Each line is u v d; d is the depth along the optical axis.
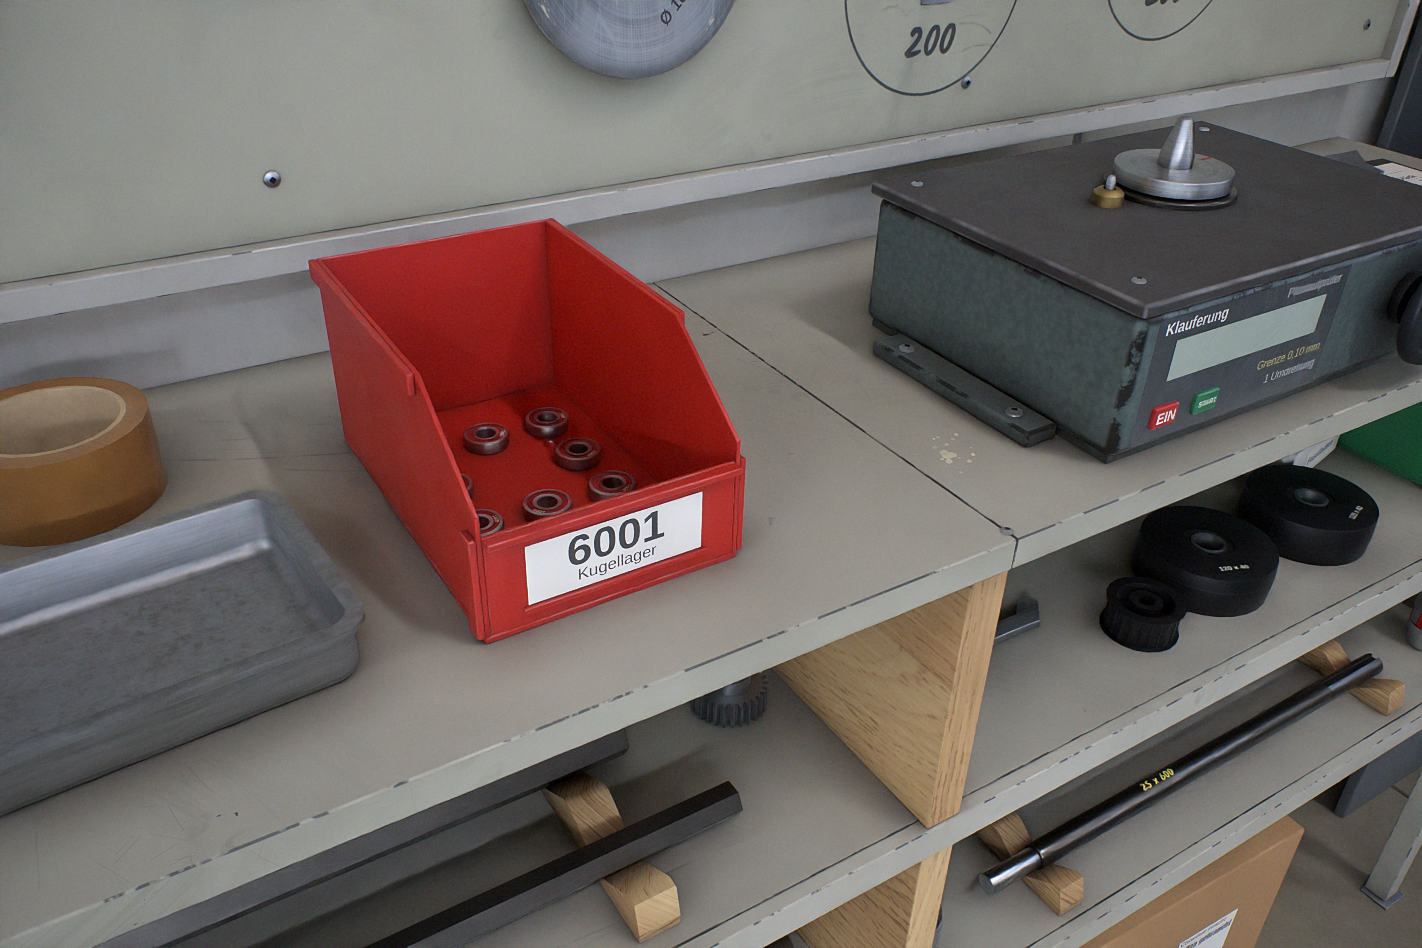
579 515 0.563
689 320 0.909
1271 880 1.398
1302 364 0.805
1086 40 1.065
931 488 0.711
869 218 1.074
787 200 1.013
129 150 0.686
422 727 0.527
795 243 1.040
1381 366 0.875
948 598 0.714
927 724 0.770
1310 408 0.814
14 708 0.526
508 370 0.778
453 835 0.788
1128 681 0.940
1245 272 0.718
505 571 0.560
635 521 0.590
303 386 0.798
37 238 0.682
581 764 0.812
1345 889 1.630
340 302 0.631
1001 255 0.767
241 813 0.482
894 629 0.773
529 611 0.577
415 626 0.586
